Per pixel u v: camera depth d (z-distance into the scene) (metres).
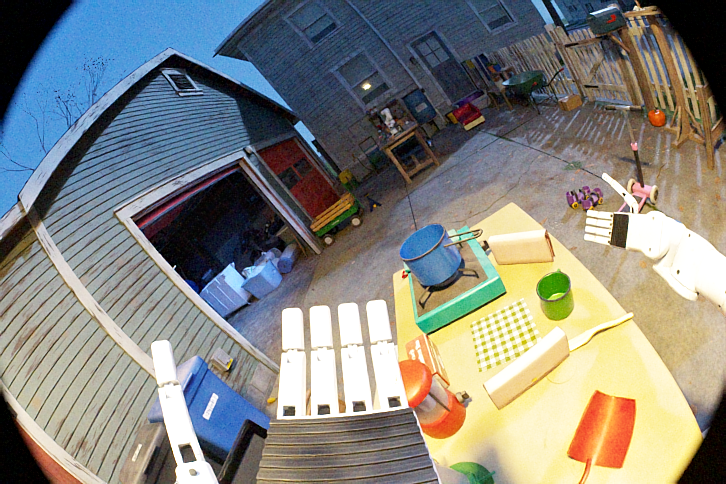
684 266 0.207
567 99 2.672
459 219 2.647
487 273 0.702
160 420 1.084
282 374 0.156
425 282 0.765
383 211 4.349
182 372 1.308
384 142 4.529
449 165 4.045
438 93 6.397
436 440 0.503
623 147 1.560
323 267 4.155
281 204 4.430
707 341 0.415
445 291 0.763
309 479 0.083
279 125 6.082
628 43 1.096
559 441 0.328
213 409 1.319
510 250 0.723
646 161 1.265
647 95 1.307
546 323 0.540
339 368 2.089
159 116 2.681
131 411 1.205
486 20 5.156
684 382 0.437
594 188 1.464
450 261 0.724
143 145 2.300
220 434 1.258
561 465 0.290
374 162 6.649
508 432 0.415
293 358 0.169
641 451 0.189
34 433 0.428
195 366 1.353
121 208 1.814
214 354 2.059
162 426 0.968
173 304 1.990
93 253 1.452
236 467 0.846
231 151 3.857
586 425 0.291
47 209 1.098
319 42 5.811
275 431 0.110
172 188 2.485
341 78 6.359
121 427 1.068
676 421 0.164
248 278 4.851
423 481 0.079
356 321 0.183
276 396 2.294
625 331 0.369
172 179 2.508
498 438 0.419
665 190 1.006
